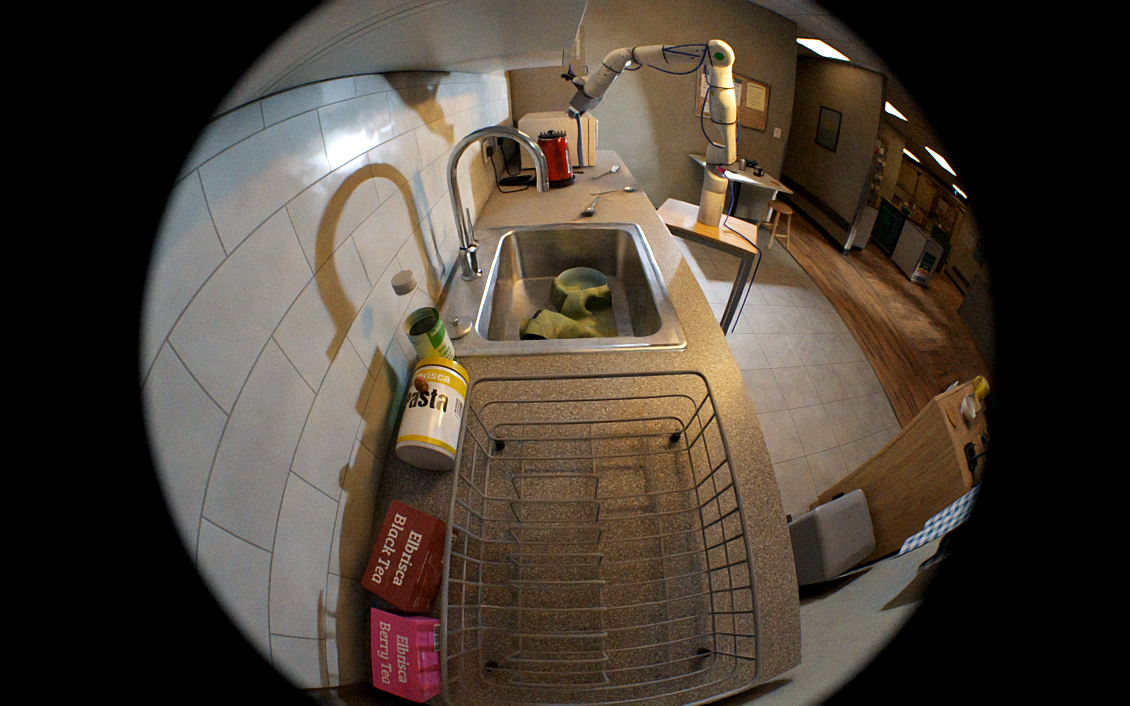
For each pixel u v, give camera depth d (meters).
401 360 0.524
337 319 0.338
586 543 0.344
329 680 0.121
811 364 1.697
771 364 1.712
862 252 3.022
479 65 0.564
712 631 0.260
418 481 0.418
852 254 2.909
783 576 0.292
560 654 0.244
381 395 0.449
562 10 0.170
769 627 0.242
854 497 0.705
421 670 0.185
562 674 0.224
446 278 0.752
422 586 0.271
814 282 2.343
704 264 2.435
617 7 1.395
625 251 0.940
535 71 1.337
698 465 0.430
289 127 0.172
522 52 0.443
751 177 2.113
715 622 0.253
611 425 0.483
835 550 0.599
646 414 0.494
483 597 0.310
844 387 1.552
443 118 0.605
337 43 0.100
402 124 0.426
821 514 0.703
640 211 1.009
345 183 0.314
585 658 0.253
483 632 0.275
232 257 0.150
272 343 0.219
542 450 0.458
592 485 0.420
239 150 0.114
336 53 0.121
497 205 1.076
